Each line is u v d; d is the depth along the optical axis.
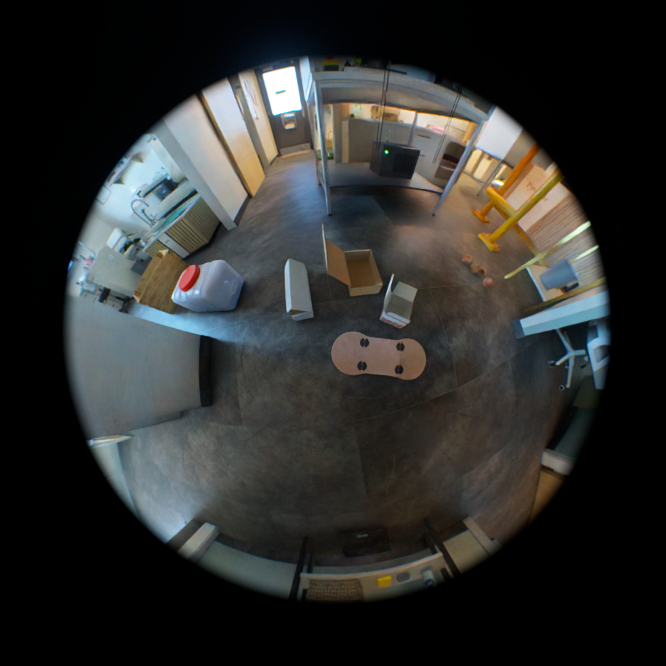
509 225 0.502
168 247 0.675
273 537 0.290
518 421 0.387
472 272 0.668
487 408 0.455
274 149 1.778
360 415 0.517
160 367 0.319
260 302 0.683
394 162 0.582
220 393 0.559
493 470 0.326
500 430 0.400
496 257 0.730
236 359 0.606
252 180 1.026
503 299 0.618
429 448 0.443
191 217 0.610
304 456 0.471
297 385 0.563
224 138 0.412
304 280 0.611
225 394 0.557
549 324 0.301
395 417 0.503
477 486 0.315
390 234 0.780
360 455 0.464
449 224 0.831
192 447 0.458
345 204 0.909
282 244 0.798
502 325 0.570
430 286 0.661
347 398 0.540
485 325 0.580
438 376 0.535
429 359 0.560
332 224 0.828
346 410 0.526
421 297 0.645
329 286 0.683
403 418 0.499
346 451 0.473
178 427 0.491
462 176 1.469
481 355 0.538
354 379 0.560
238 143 0.593
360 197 0.944
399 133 0.571
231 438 0.492
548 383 0.397
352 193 0.974
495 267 0.697
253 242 0.837
